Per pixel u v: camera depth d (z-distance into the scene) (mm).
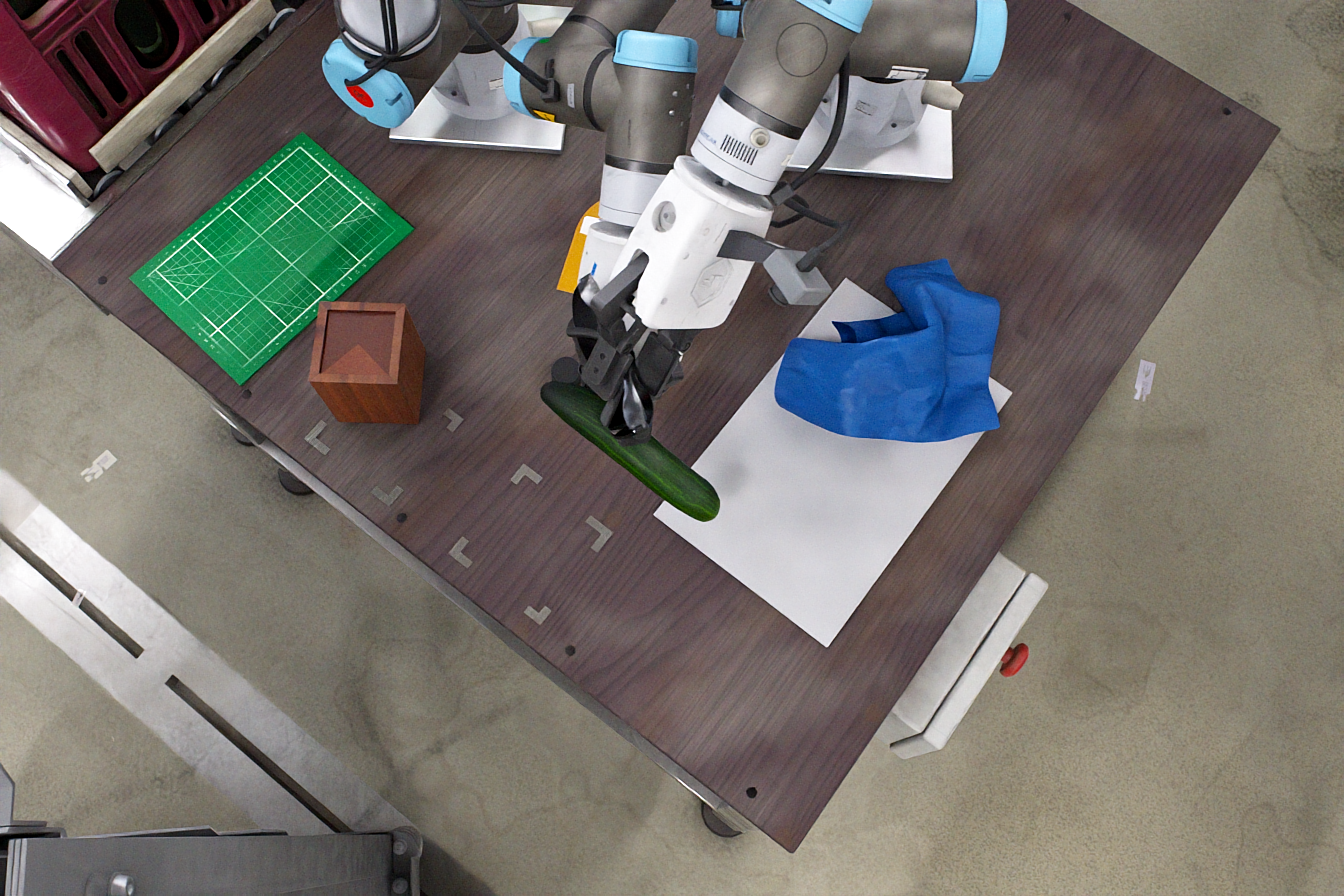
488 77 1105
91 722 1588
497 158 1150
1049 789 1585
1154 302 1111
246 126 1157
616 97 802
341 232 1116
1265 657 1651
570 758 1586
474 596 1004
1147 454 1749
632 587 1009
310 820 1552
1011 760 1596
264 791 1563
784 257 698
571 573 1012
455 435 1052
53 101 1029
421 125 1148
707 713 975
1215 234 1878
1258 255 1867
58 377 1756
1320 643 1659
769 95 680
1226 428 1766
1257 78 1983
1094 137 1172
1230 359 1805
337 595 1654
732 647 994
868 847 1555
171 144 1152
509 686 1616
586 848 1548
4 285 1806
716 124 702
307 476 1487
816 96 689
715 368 1079
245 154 1146
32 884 571
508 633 1425
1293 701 1631
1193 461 1747
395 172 1142
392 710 1602
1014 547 1697
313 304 1090
